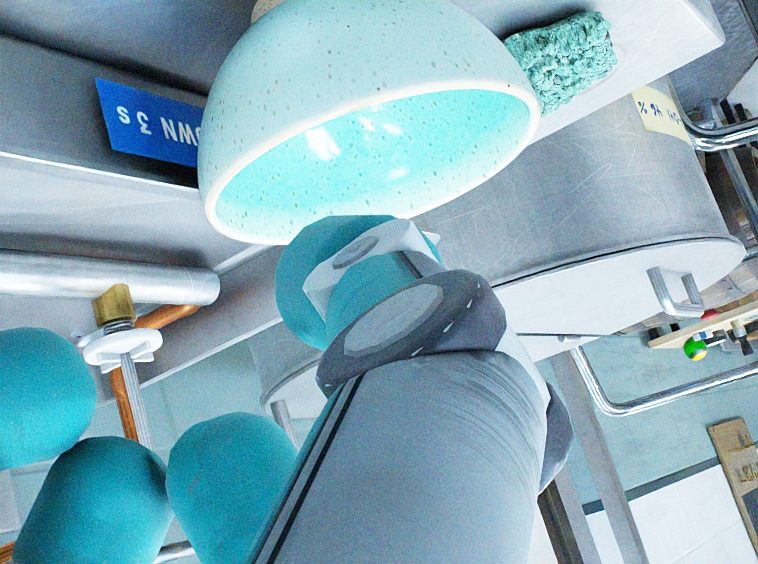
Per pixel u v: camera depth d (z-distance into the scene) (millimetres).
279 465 144
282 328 893
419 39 317
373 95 306
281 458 145
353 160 427
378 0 328
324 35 318
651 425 3052
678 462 3121
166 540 1037
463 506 66
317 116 307
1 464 142
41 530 145
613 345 3061
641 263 850
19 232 493
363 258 118
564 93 500
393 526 62
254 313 623
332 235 130
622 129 857
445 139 418
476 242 799
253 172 403
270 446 146
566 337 1114
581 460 2666
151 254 580
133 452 150
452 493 67
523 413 80
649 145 869
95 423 1022
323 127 421
